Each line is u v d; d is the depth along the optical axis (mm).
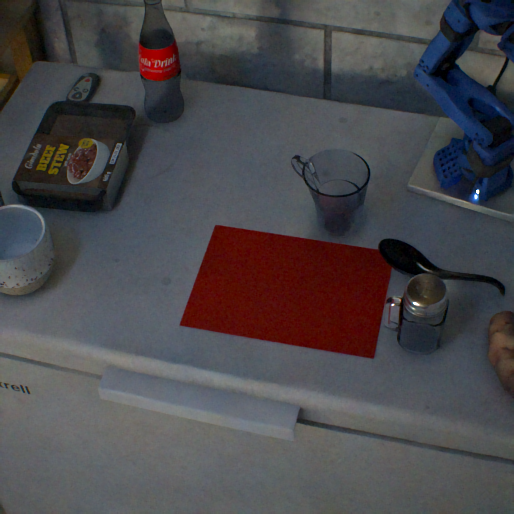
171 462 1331
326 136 1382
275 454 1232
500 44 1058
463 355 1131
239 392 1129
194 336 1164
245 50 1544
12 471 1523
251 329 1166
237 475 1307
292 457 1226
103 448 1357
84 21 1583
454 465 1138
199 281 1217
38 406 1312
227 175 1338
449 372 1116
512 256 1225
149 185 1332
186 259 1243
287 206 1296
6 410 1352
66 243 1269
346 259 1231
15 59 1630
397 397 1098
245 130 1396
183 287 1214
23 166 1305
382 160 1346
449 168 1293
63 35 1619
